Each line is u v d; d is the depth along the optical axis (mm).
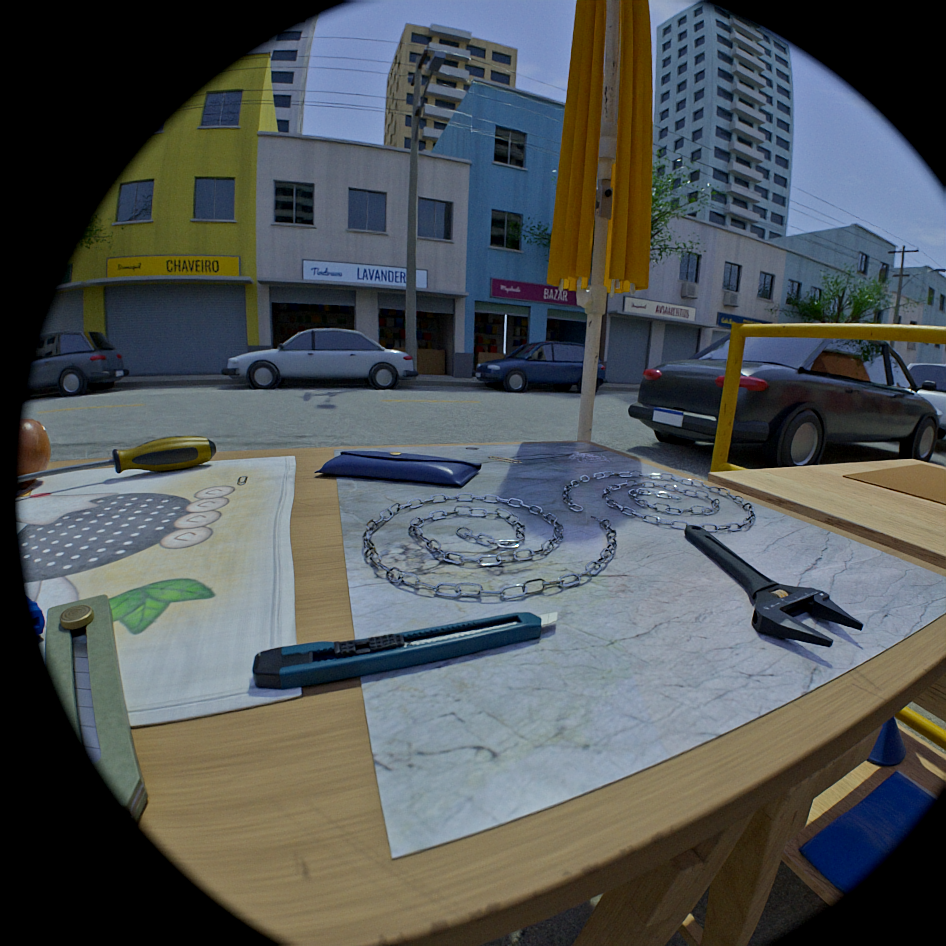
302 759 136
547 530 347
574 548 316
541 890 104
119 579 228
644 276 901
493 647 200
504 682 180
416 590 247
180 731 139
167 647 179
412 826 117
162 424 4930
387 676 179
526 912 103
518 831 119
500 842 116
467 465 486
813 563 310
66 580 217
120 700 134
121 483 396
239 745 138
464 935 96
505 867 109
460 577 265
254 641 191
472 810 124
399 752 143
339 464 458
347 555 285
